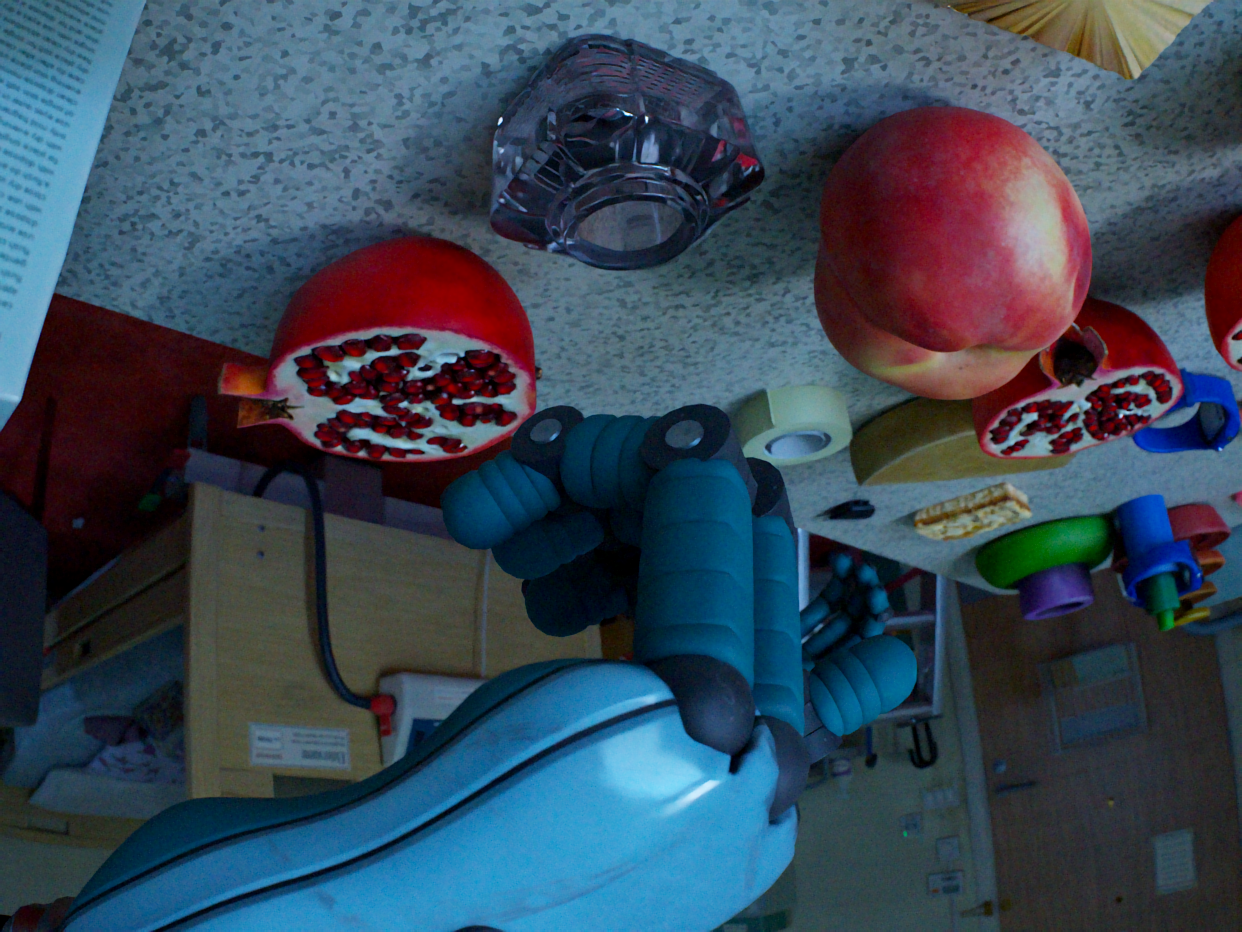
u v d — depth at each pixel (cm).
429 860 9.0
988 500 61.7
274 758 153.0
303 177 26.9
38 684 163.3
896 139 23.3
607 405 44.7
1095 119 26.3
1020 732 302.5
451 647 191.6
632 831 9.2
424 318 26.0
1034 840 288.6
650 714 9.4
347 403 29.8
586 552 16.1
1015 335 23.7
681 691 9.8
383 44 22.2
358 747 167.0
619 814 9.2
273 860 9.0
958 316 23.2
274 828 9.4
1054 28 20.2
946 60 24.0
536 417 14.3
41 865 282.7
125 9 16.3
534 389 30.2
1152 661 274.6
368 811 9.5
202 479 185.0
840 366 42.8
